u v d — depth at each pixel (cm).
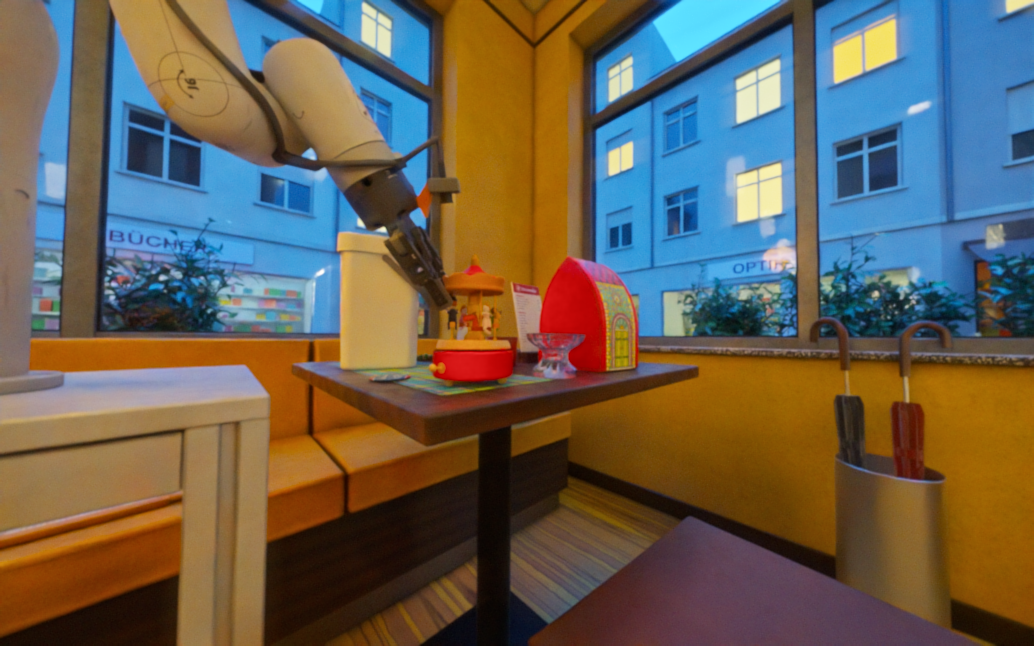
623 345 63.7
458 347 39.0
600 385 45.3
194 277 246.4
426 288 39.0
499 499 71.4
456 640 82.8
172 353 92.2
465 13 177.1
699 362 137.6
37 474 15.6
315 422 115.1
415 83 172.5
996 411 84.9
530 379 48.6
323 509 77.6
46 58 23.5
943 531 77.8
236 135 27.7
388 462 88.7
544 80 209.0
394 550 91.9
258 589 21.2
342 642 83.3
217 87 25.6
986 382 86.1
